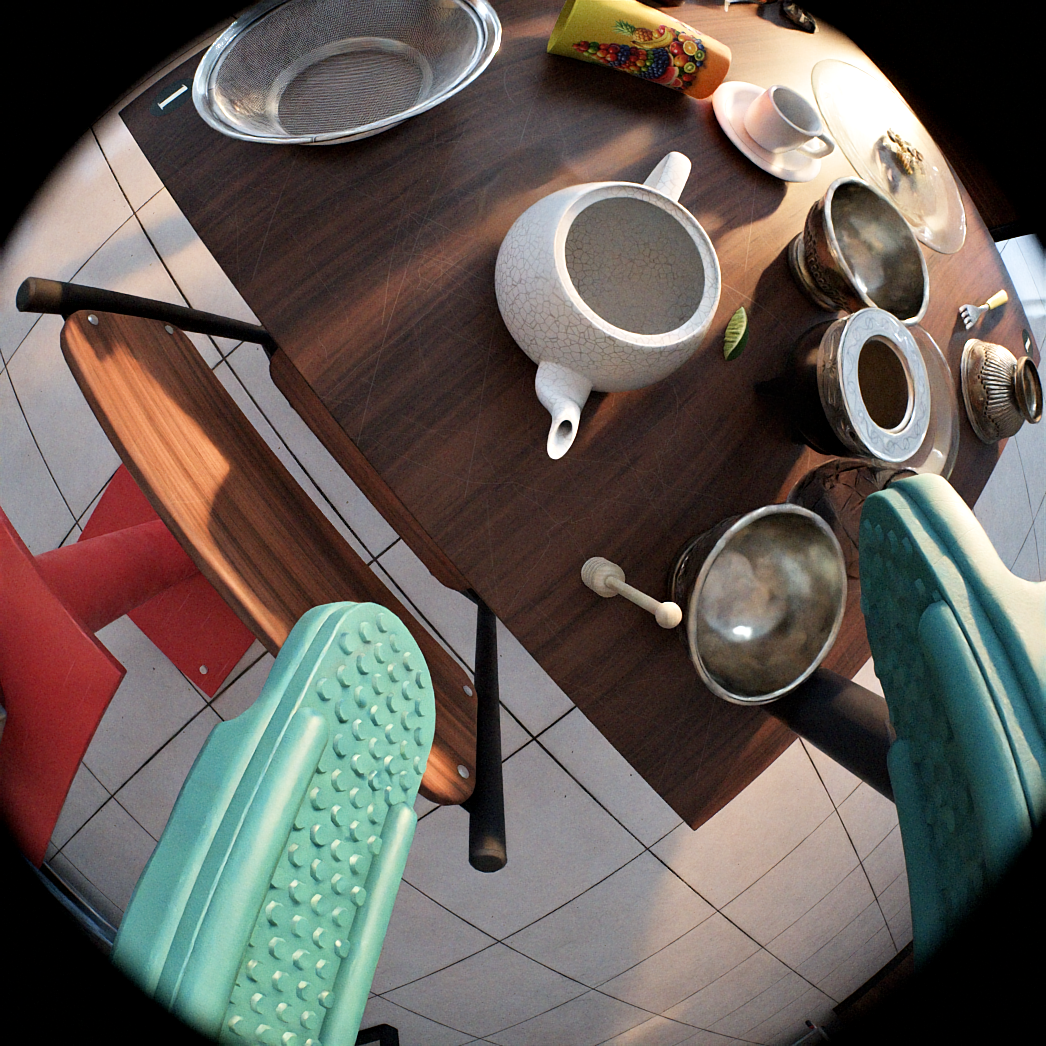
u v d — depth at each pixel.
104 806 0.988
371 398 0.311
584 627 0.354
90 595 0.506
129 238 0.845
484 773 0.334
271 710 0.058
